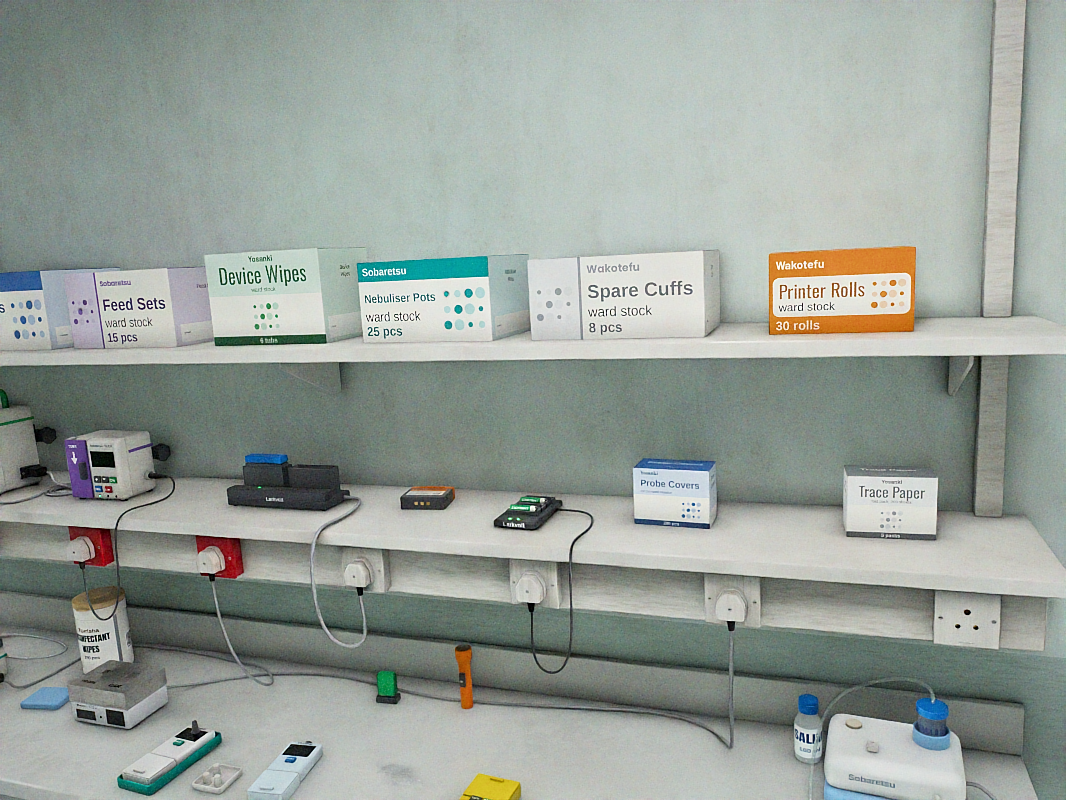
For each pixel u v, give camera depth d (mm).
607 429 1596
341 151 1672
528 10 1500
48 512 1711
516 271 1474
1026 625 1178
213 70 1734
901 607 1230
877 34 1327
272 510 1639
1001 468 1356
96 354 1586
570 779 1442
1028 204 1303
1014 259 1322
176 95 1774
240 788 1467
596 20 1464
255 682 1842
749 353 1190
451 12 1547
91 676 1730
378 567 1486
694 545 1321
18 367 2067
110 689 1670
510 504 1593
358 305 1613
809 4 1351
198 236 1821
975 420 1383
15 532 1813
